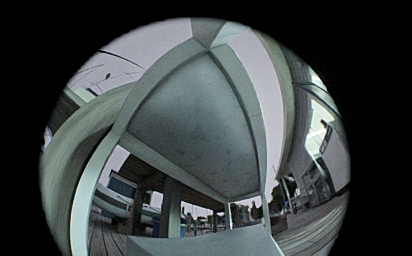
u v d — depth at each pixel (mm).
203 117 196
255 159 318
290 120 1740
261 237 111
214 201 1029
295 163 2703
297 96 821
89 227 504
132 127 204
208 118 198
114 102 163
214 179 456
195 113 188
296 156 2463
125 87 196
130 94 103
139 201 557
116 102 170
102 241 409
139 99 117
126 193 3755
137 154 249
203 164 355
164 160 311
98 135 128
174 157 321
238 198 703
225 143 264
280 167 4191
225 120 199
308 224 432
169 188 371
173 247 109
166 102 160
